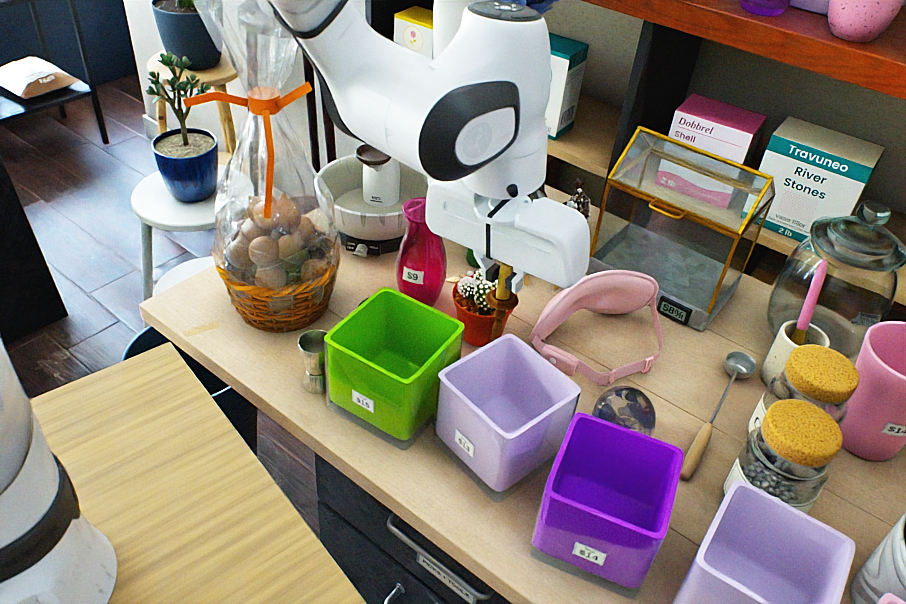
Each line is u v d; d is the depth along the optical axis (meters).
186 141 1.724
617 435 0.783
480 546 0.784
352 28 0.646
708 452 0.905
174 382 0.882
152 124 2.832
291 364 0.969
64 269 2.249
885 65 0.965
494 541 0.790
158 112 2.177
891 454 0.902
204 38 2.023
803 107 1.309
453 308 1.080
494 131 0.644
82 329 2.056
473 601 0.945
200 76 2.064
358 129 0.688
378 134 0.663
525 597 0.744
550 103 1.366
